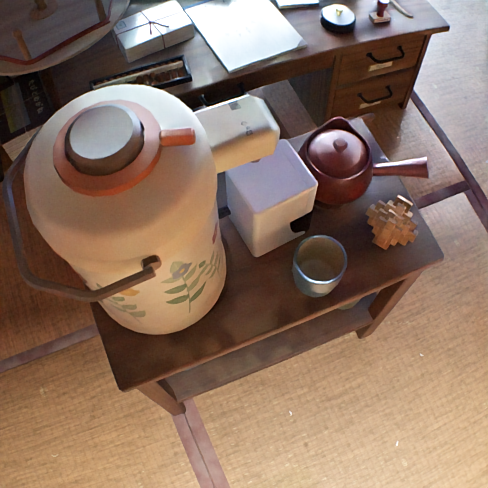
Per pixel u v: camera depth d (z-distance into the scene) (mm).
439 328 1166
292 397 1124
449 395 1111
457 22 1521
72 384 1142
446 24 1051
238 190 632
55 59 925
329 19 1013
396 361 1144
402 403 1111
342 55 1077
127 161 434
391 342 1159
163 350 698
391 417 1101
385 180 778
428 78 1423
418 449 1073
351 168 693
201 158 459
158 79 982
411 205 690
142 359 694
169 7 1012
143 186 441
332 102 1230
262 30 1025
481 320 1168
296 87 1375
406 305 1187
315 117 1338
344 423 1101
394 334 1165
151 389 782
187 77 974
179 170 450
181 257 517
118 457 1085
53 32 955
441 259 736
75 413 1120
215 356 699
